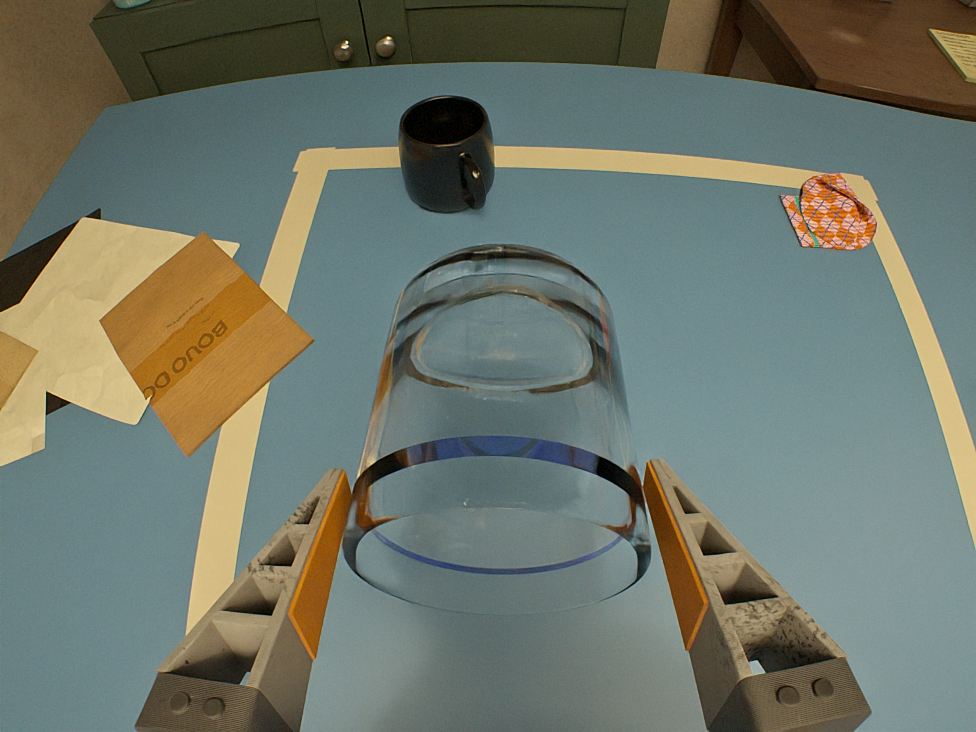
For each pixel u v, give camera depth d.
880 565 0.349
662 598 0.348
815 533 0.365
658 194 0.535
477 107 0.476
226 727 0.077
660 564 0.359
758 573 0.109
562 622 0.342
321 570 0.126
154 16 0.688
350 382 0.431
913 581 0.340
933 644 0.315
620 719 0.308
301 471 0.394
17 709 0.295
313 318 0.462
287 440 0.406
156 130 0.623
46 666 0.309
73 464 0.391
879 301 0.471
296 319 0.462
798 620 0.096
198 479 0.389
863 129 0.616
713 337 0.450
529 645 0.334
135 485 0.385
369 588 0.353
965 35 0.834
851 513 0.371
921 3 0.924
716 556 0.115
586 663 0.328
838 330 0.454
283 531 0.127
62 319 0.467
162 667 0.086
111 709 0.298
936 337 0.450
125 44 0.722
